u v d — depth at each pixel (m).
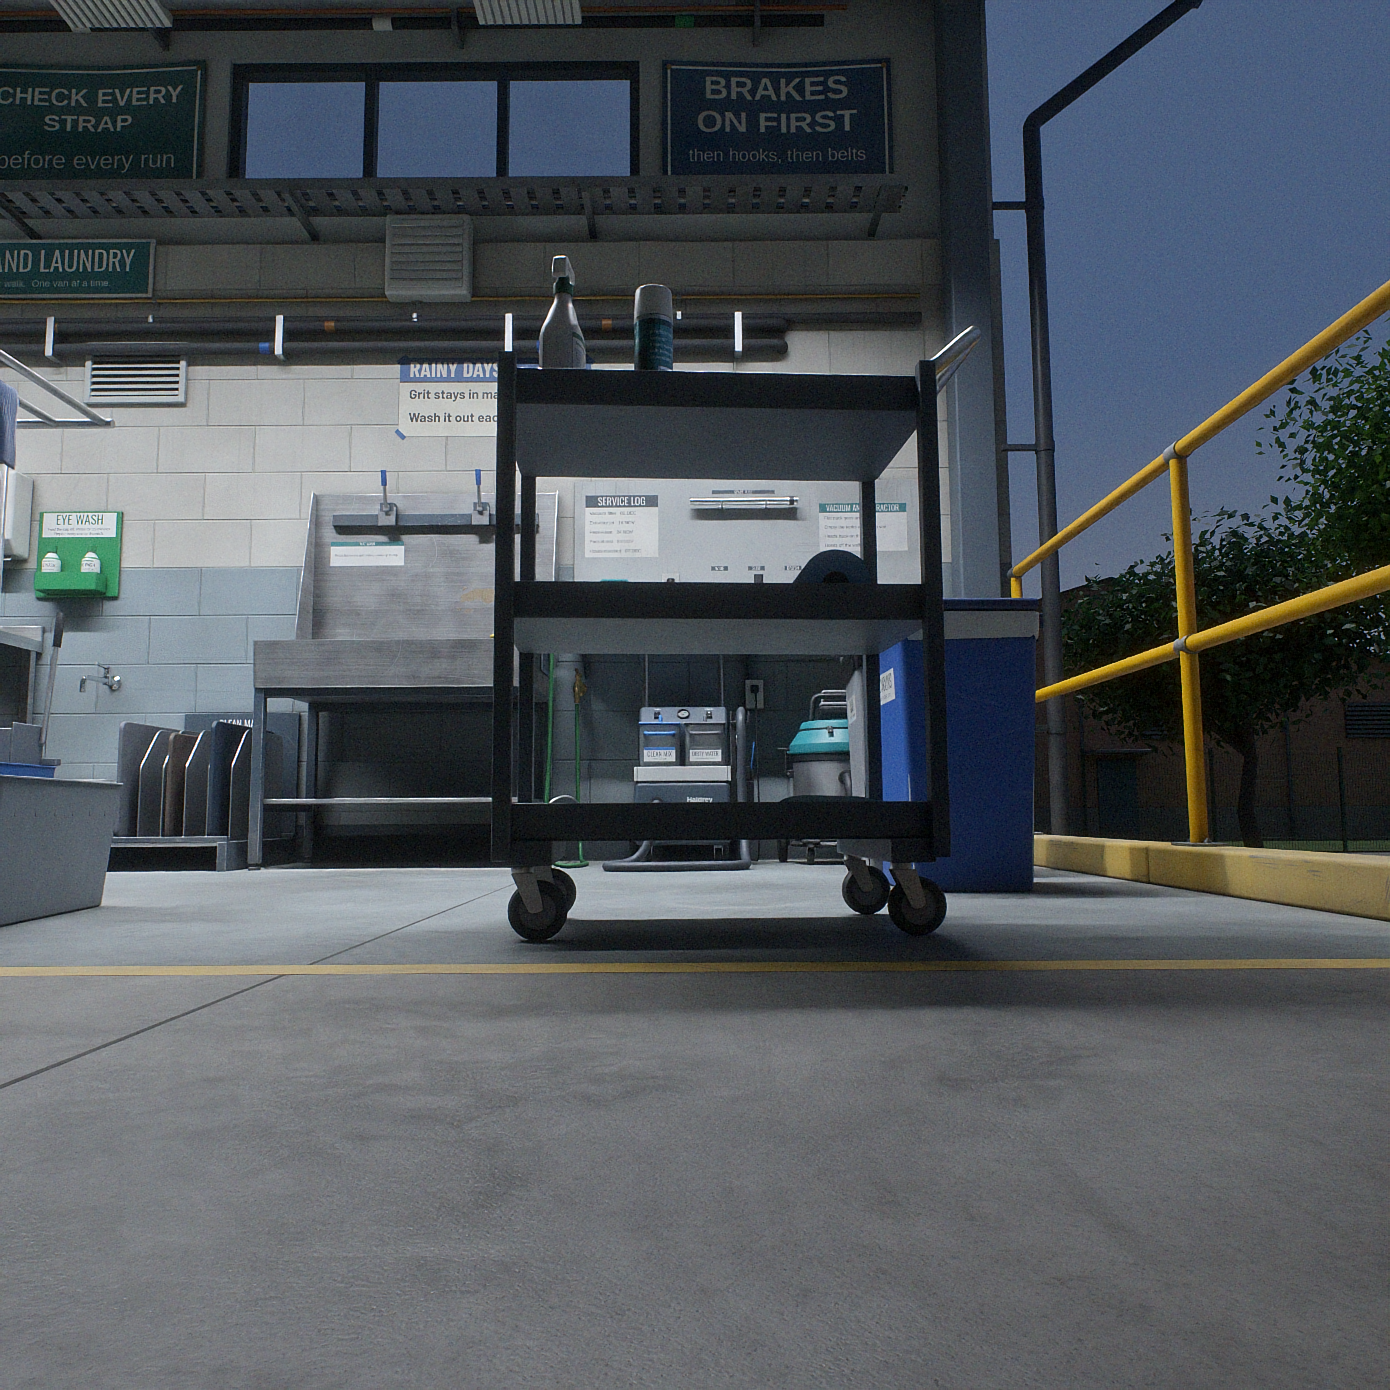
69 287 4.622
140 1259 0.472
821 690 4.445
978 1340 0.395
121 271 4.629
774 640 1.920
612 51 4.834
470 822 4.391
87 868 2.233
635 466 2.034
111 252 4.639
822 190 4.434
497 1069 0.819
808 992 1.159
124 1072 0.817
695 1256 0.472
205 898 2.522
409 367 4.595
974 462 4.341
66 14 4.205
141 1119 0.690
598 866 3.913
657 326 1.786
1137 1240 0.486
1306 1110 0.694
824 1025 0.979
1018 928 1.773
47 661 4.466
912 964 1.362
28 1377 0.374
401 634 4.450
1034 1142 0.631
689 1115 0.691
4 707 4.446
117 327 4.551
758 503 4.467
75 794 2.145
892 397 1.755
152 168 4.754
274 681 3.831
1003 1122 0.671
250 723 4.414
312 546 4.466
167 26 4.286
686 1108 0.708
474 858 4.375
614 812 1.654
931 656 1.684
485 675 3.831
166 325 4.550
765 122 4.773
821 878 3.130
